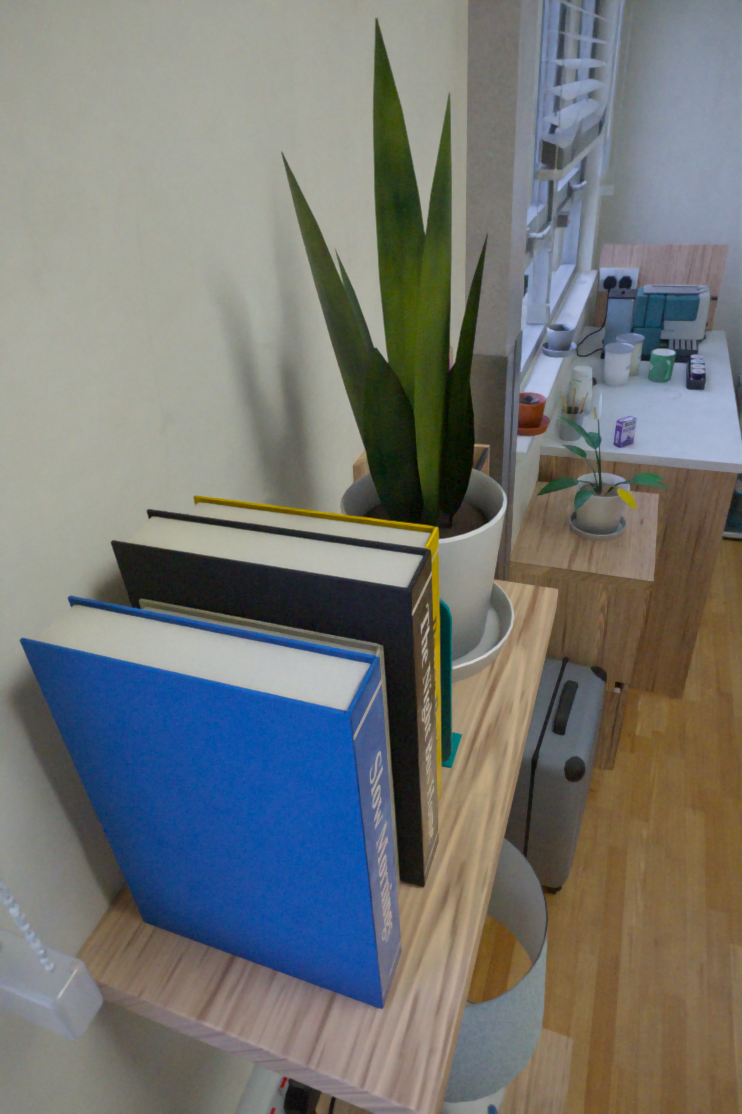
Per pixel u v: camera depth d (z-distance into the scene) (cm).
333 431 61.1
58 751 34.4
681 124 273.7
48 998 36.3
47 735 33.6
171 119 35.7
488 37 81.5
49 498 31.6
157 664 26.4
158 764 29.3
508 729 48.8
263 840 29.7
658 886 189.3
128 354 35.2
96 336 32.9
